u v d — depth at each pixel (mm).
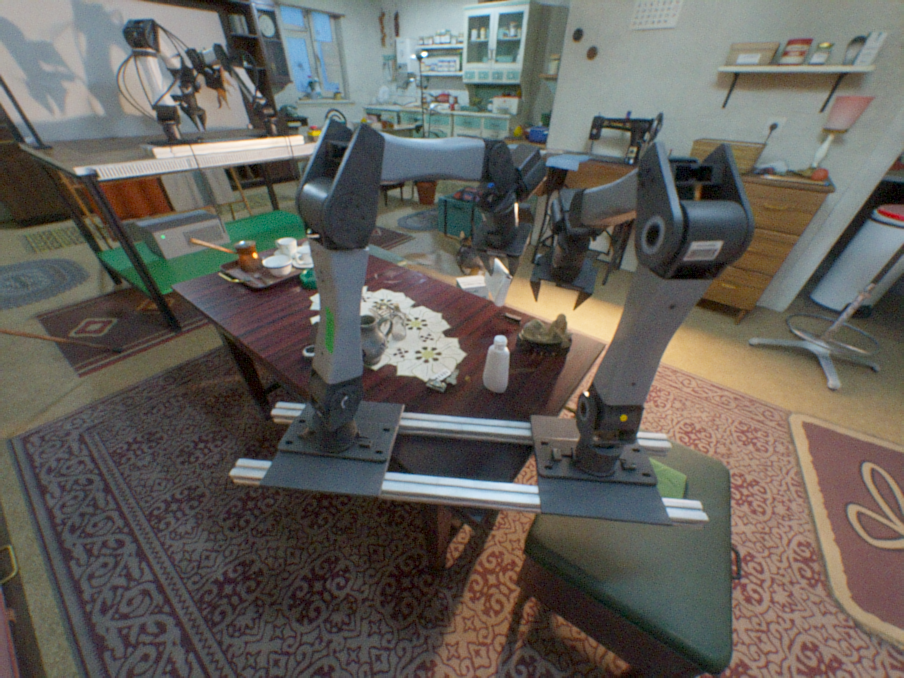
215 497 1150
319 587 952
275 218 2804
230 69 1823
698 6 1854
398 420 628
